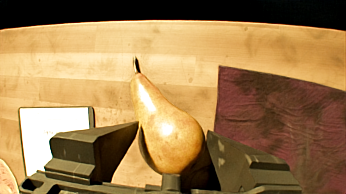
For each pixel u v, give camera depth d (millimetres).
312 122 183
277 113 190
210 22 200
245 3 1031
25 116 243
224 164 118
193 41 204
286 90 187
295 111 186
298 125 184
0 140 261
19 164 255
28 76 245
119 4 1161
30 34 242
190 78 206
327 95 179
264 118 192
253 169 88
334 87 180
